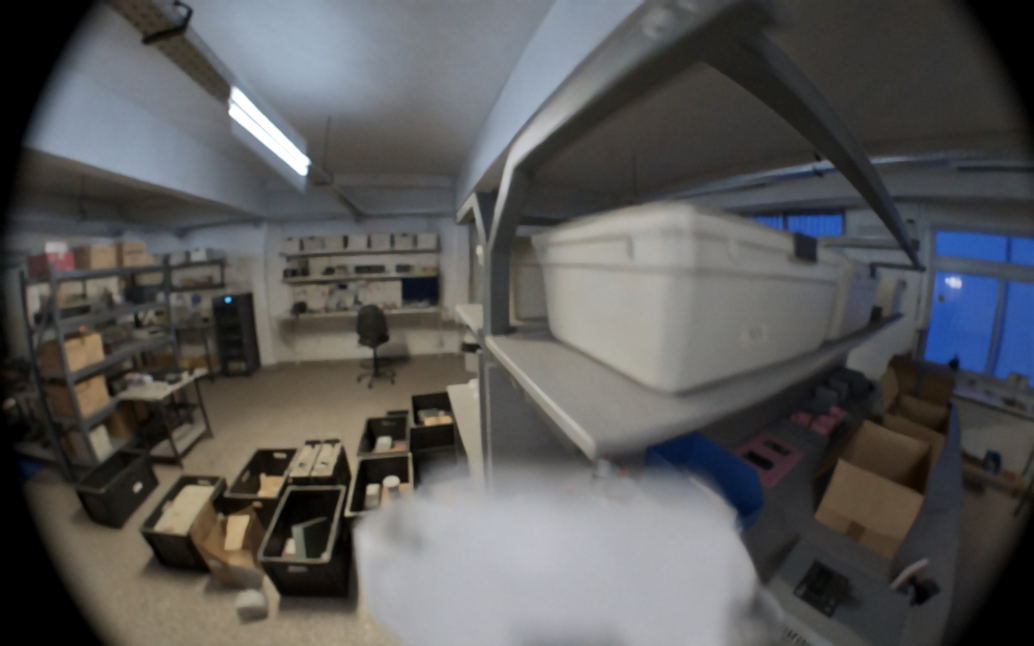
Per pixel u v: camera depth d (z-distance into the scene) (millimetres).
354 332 4718
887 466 546
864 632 172
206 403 2639
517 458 651
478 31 1445
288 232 4049
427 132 2993
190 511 975
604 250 362
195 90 1178
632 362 351
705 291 283
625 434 246
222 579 835
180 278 3322
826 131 191
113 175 941
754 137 2485
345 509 1481
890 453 545
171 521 835
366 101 2145
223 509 1205
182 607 560
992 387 851
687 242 256
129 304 1494
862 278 523
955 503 318
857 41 789
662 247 271
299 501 1433
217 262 3472
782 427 1021
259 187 3469
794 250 317
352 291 4419
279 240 4009
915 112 1008
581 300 448
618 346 374
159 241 3025
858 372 1281
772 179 1926
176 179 1678
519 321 761
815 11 760
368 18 1174
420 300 4830
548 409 318
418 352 5172
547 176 4892
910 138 1312
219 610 673
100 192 1716
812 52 1063
